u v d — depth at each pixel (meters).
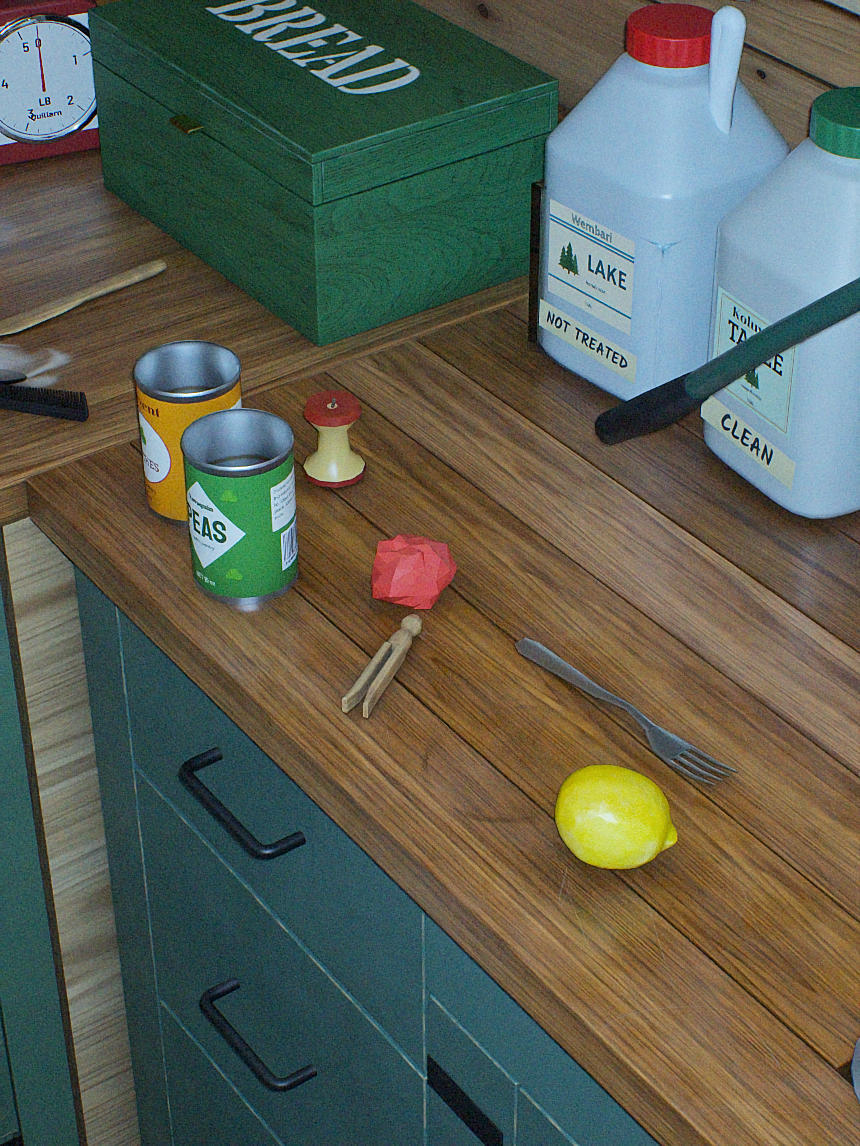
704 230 1.673
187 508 1.628
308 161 1.755
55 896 1.929
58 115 2.110
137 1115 2.133
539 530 1.632
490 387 1.793
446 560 1.555
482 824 1.379
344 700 1.459
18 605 1.753
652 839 1.316
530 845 1.363
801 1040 1.238
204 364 1.641
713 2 1.823
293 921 1.636
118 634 1.731
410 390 1.790
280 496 1.526
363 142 1.769
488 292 1.918
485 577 1.586
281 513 1.534
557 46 2.014
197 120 1.884
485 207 1.877
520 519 1.646
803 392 1.573
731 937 1.300
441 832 1.373
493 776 1.415
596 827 1.310
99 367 1.822
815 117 1.536
